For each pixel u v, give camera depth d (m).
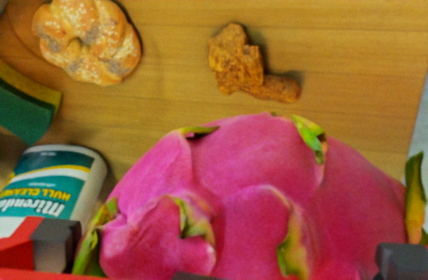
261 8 0.424
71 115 0.586
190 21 0.454
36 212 0.560
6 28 0.527
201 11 0.444
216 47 0.435
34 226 0.147
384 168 0.497
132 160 0.606
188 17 0.452
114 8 0.454
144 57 0.497
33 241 0.140
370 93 0.446
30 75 0.563
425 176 0.724
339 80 0.447
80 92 0.557
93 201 0.590
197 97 0.510
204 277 0.101
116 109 0.557
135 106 0.545
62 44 0.482
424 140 0.762
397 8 0.389
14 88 0.553
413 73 0.421
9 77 0.557
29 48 0.536
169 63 0.492
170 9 0.452
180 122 0.540
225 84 0.450
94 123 0.583
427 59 0.410
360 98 0.453
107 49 0.465
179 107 0.526
